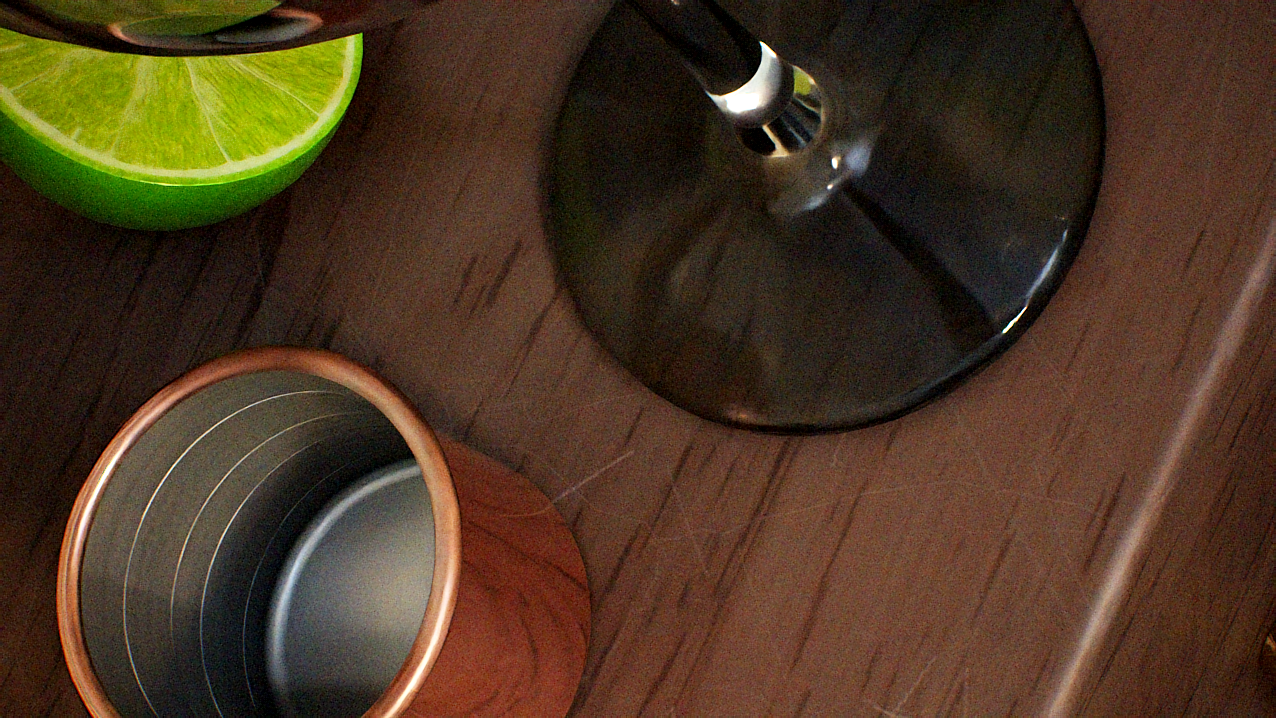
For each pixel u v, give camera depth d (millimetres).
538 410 343
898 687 316
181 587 329
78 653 307
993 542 316
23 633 364
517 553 313
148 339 368
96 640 310
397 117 362
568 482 339
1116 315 318
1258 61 319
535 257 349
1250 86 318
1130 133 323
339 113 347
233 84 345
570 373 343
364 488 348
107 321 371
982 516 318
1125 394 315
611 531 335
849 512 324
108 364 369
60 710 358
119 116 337
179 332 366
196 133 340
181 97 342
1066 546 313
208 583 334
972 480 319
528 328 346
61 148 333
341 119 349
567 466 339
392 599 343
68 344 372
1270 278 314
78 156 333
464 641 301
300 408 322
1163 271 317
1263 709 443
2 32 339
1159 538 314
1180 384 313
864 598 321
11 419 373
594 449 339
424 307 353
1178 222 318
